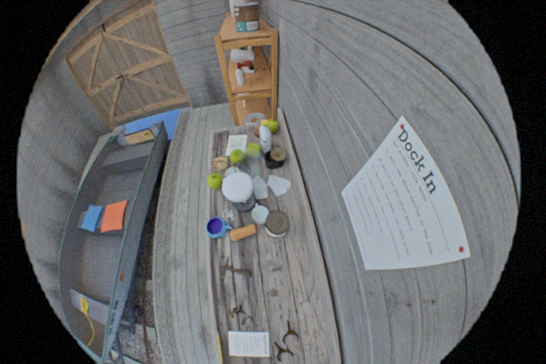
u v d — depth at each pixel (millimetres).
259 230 790
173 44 1676
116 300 878
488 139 69
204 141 2304
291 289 649
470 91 77
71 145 1801
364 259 339
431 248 157
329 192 530
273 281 670
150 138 2479
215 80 2334
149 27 1379
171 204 1818
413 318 161
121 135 2295
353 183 369
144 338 1065
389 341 200
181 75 2124
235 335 544
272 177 923
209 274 685
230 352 498
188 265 1477
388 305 238
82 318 682
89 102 1863
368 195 314
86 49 1091
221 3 1350
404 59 157
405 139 198
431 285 146
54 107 1199
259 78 1239
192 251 1551
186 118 2604
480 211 86
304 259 714
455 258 113
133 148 2174
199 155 2175
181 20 1417
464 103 91
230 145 1067
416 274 188
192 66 2045
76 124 1885
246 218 822
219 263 711
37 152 923
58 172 1479
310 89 544
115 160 2049
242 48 1401
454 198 126
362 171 326
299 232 779
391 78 195
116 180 2148
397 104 200
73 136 1837
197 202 1828
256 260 719
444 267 130
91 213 1427
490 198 72
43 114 934
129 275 1183
